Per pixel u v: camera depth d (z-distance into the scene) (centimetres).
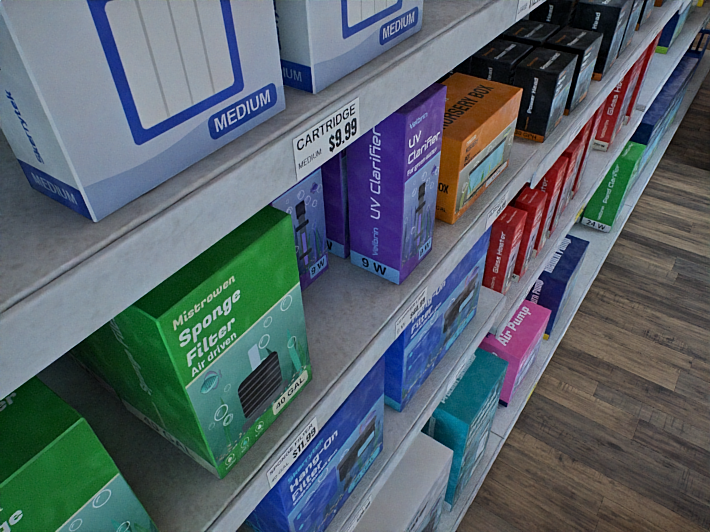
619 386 159.3
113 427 49.3
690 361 165.2
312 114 33.6
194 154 28.9
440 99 51.9
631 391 157.9
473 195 71.9
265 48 30.3
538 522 131.3
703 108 284.7
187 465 46.4
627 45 121.4
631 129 170.9
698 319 177.5
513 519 132.0
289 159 32.4
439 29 43.4
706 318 177.8
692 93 267.0
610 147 163.0
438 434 103.5
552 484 138.2
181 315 33.3
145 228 25.5
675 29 203.4
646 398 156.1
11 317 21.6
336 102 34.6
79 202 25.2
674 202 224.9
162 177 27.7
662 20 134.8
